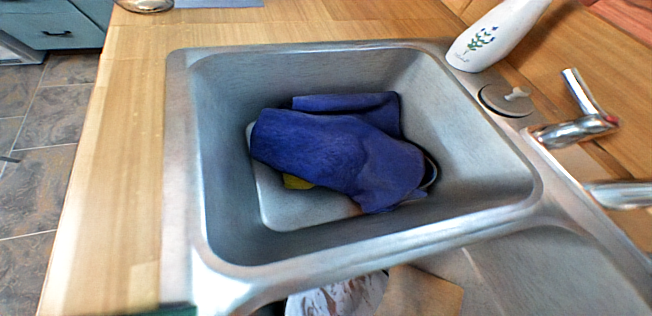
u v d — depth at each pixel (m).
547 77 0.303
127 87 0.242
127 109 0.227
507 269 0.293
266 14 0.346
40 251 0.851
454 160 0.335
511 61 0.341
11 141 1.064
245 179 0.330
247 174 0.351
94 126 0.213
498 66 0.340
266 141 0.342
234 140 0.338
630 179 0.200
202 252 0.164
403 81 0.397
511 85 0.313
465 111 0.295
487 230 0.197
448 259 0.349
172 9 0.326
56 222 0.907
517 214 0.209
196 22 0.316
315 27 0.342
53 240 0.874
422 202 0.381
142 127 0.218
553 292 0.245
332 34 0.337
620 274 0.190
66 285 0.149
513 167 0.253
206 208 0.186
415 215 0.258
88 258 0.158
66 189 0.978
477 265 0.342
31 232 0.880
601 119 0.202
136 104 0.231
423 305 0.292
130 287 0.152
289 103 0.409
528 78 0.326
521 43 0.322
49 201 0.945
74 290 0.148
